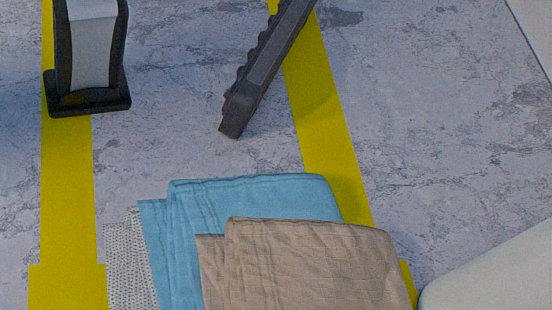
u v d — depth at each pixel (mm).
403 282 315
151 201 349
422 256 336
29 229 353
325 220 331
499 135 375
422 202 354
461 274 288
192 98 398
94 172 371
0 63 419
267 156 373
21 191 366
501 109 385
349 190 359
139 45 423
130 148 379
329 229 317
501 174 361
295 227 317
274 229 317
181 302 311
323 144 376
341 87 399
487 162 366
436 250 338
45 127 390
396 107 389
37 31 433
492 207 350
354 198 356
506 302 255
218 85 403
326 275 306
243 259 311
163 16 437
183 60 415
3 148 383
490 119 382
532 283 239
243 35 425
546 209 349
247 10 437
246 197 339
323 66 408
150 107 395
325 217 332
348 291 303
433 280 323
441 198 354
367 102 392
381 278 311
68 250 345
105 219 355
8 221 356
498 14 427
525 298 245
